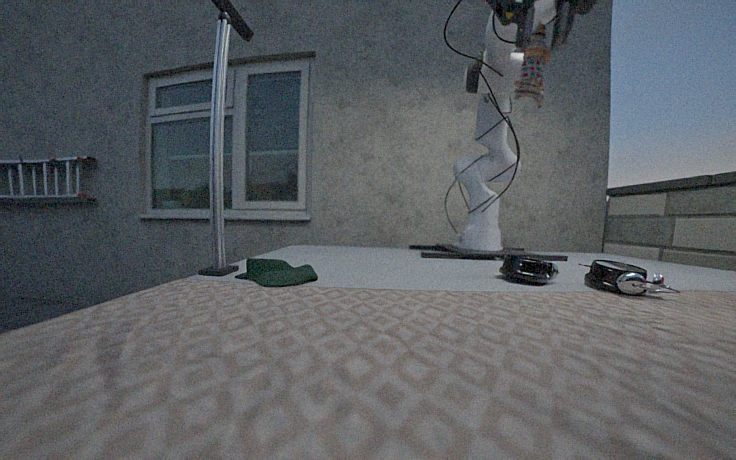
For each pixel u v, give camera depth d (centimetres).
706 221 78.9
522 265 39.2
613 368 14.8
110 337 17.1
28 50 136.2
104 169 142.5
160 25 128.9
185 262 145.7
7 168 148.0
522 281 42.5
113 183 143.2
